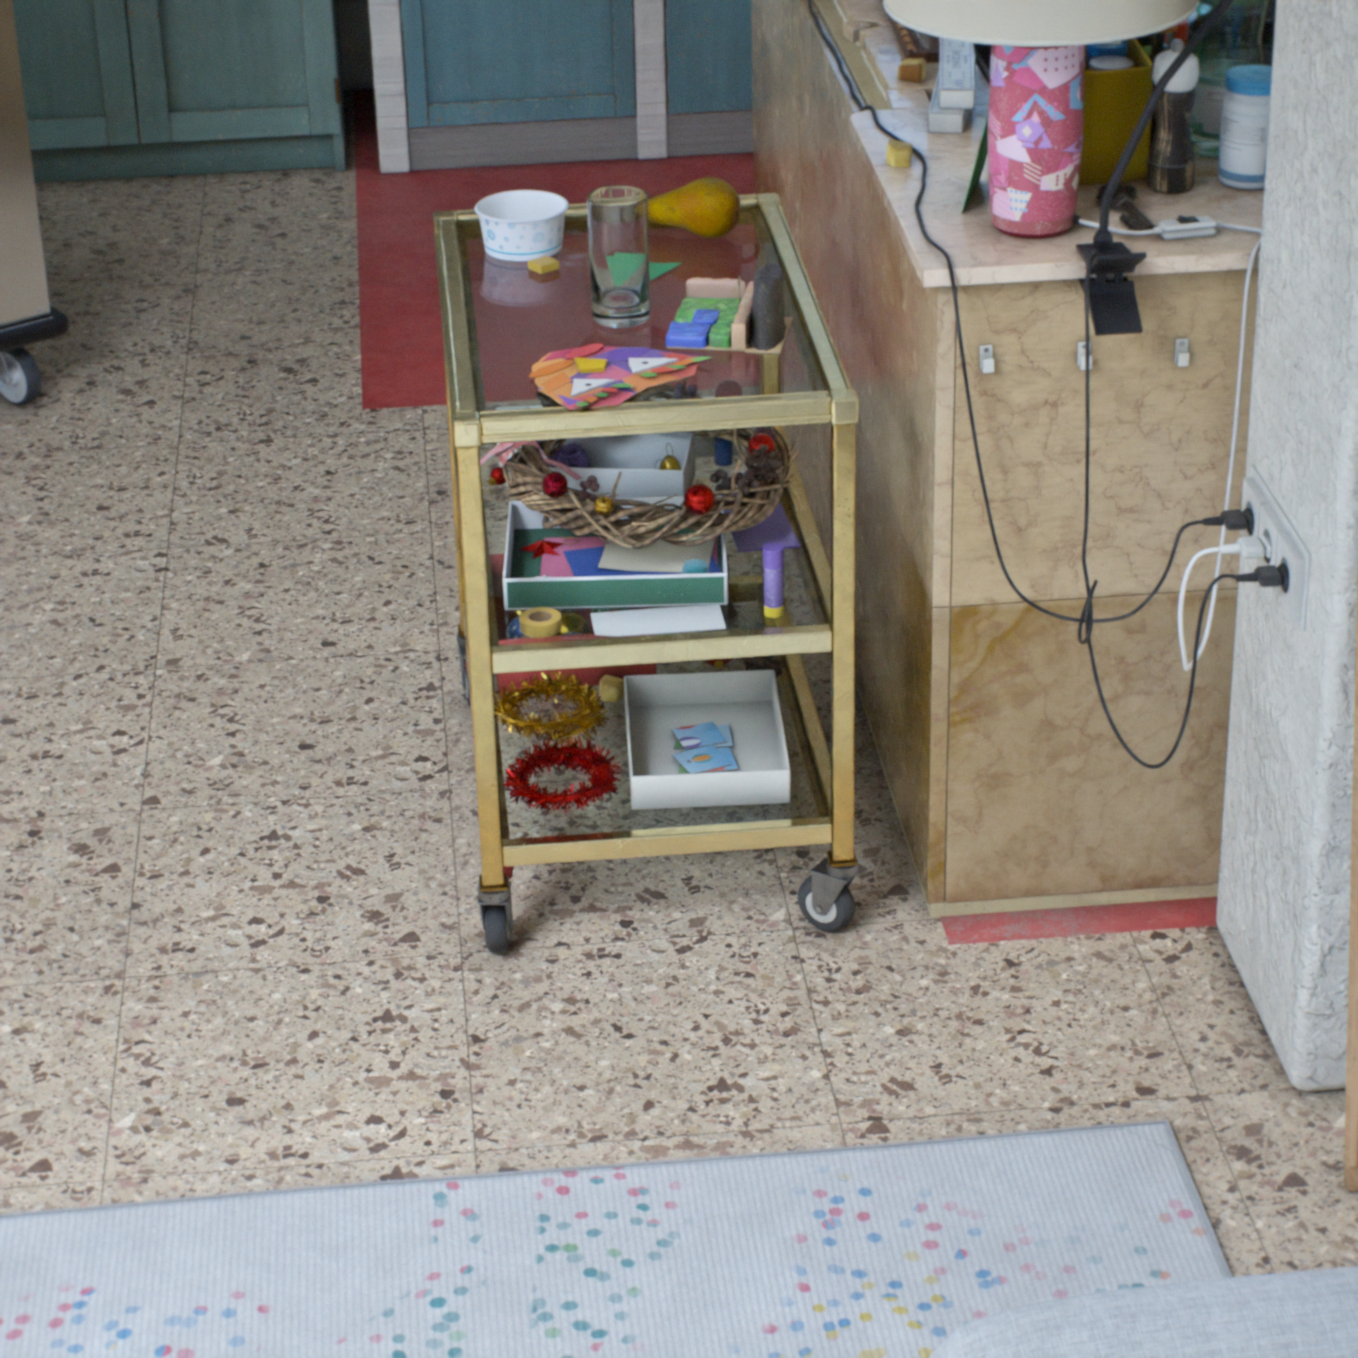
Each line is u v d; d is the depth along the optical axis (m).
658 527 3.711
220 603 4.651
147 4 6.171
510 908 3.769
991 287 3.472
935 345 3.507
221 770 4.206
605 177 6.318
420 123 6.326
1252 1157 3.402
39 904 3.915
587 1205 3.343
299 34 6.237
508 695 3.957
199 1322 3.187
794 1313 3.179
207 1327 3.180
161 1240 3.306
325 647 4.518
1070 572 3.644
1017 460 3.572
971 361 3.510
